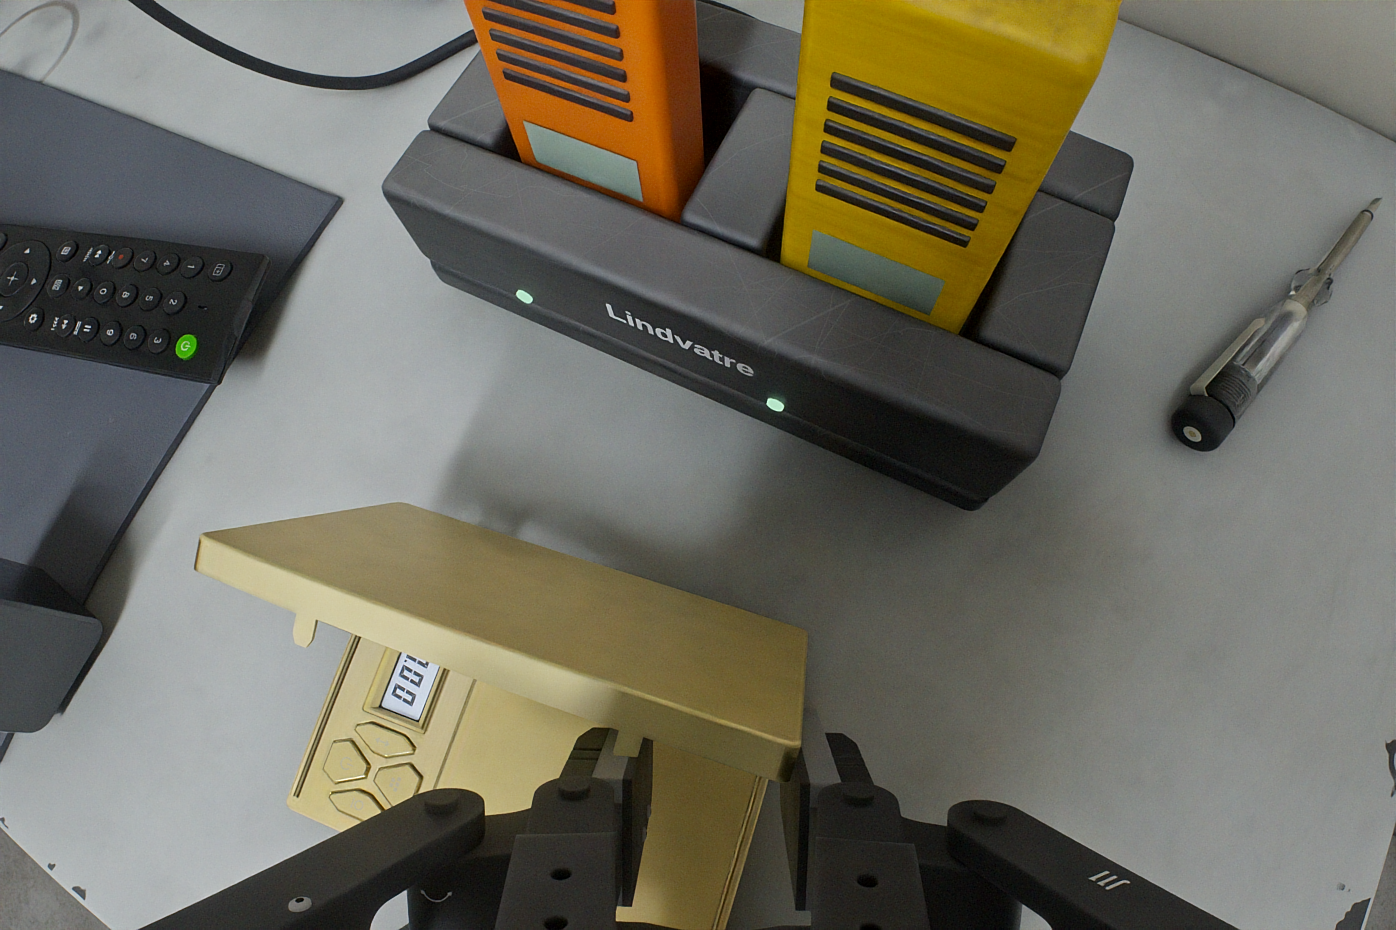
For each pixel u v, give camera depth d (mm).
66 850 203
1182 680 211
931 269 177
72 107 289
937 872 102
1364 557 219
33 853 202
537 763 193
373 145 277
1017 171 139
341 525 173
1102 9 117
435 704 199
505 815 114
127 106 291
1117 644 214
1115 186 198
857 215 172
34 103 292
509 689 130
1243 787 201
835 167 160
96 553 228
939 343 185
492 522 231
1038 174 139
